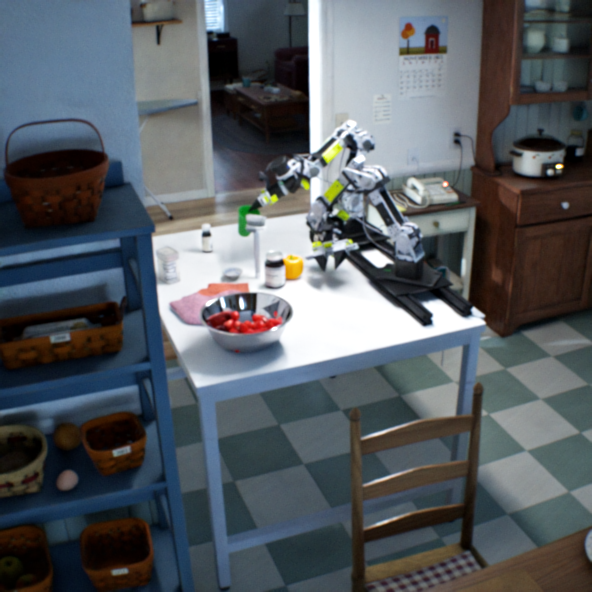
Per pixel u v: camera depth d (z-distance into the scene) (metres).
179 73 5.809
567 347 3.939
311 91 3.674
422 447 3.208
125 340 1.683
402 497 2.612
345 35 3.510
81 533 1.962
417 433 1.886
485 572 1.588
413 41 3.641
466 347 2.456
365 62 3.602
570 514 2.772
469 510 2.008
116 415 1.845
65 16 1.541
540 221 3.801
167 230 5.622
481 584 1.553
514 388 3.600
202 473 3.080
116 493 1.702
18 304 1.762
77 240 1.426
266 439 3.289
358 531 1.916
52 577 1.812
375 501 2.585
